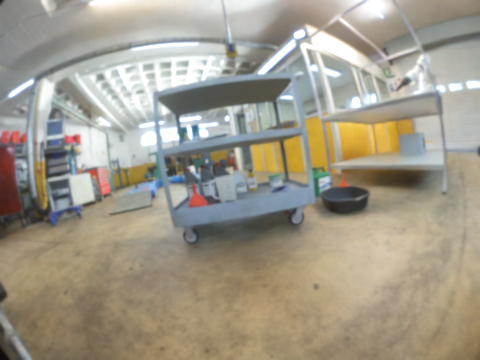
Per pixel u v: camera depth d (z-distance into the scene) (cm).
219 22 236.3
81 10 78.2
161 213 168.4
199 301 45.2
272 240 83.2
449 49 112.2
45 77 130.7
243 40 290.7
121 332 26.4
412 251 40.6
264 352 24.7
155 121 78.2
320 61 211.7
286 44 250.1
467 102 125.8
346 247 61.1
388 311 24.1
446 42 107.2
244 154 587.2
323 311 33.7
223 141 83.0
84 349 13.6
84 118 353.6
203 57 405.8
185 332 31.6
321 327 28.5
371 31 234.7
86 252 75.6
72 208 169.5
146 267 66.1
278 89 99.9
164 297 46.4
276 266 60.7
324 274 49.3
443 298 15.1
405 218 64.5
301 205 90.2
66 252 70.1
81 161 545.9
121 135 856.1
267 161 426.5
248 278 56.0
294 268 57.1
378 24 201.1
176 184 488.6
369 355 15.0
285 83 90.7
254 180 120.6
